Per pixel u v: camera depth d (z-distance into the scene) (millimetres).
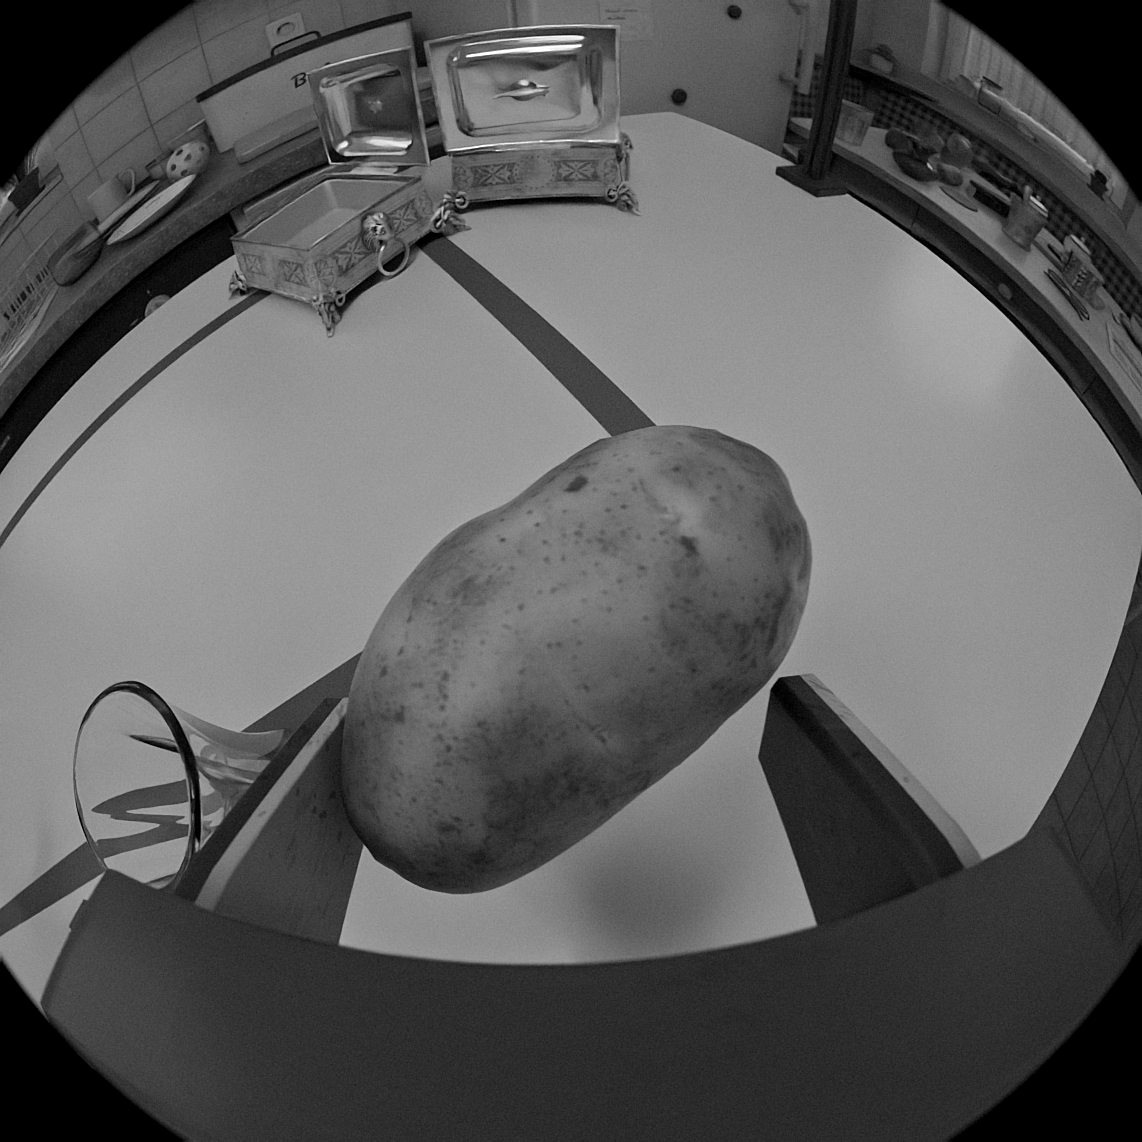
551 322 294
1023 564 220
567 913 173
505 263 323
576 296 304
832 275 318
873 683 203
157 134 446
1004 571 219
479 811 66
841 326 293
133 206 390
